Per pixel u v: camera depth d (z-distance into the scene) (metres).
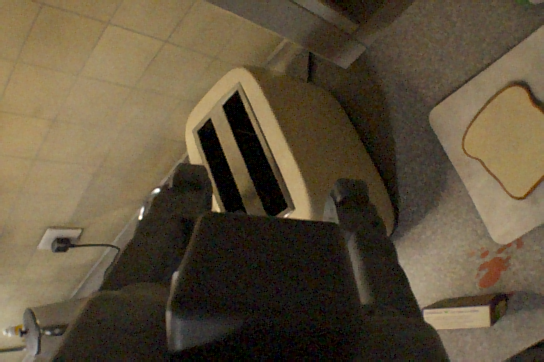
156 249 0.146
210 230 0.088
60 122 0.690
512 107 0.485
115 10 0.567
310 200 0.474
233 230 0.089
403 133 0.607
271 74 0.566
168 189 0.191
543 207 0.465
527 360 1.093
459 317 0.464
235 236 0.087
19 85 0.590
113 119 0.743
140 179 0.924
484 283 0.515
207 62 0.729
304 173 0.485
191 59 0.708
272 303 0.069
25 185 0.773
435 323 0.483
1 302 1.105
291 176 0.489
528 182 0.468
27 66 0.571
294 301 0.070
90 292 1.176
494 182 0.508
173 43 0.663
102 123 0.738
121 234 1.073
